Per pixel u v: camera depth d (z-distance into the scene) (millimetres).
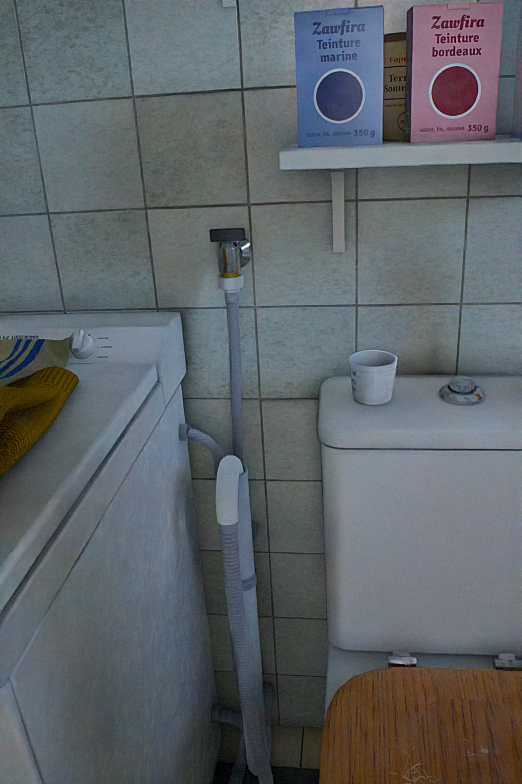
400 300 919
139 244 932
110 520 660
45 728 507
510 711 794
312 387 990
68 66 845
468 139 684
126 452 711
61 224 933
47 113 872
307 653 1210
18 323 939
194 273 940
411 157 645
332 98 675
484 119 675
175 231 918
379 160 650
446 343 936
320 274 918
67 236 940
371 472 823
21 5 820
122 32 820
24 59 848
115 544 674
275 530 1105
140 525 758
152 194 901
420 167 845
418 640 932
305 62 666
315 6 783
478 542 848
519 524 830
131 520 726
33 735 487
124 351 873
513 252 873
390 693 833
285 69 816
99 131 874
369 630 934
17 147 896
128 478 717
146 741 771
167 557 874
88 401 729
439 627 917
